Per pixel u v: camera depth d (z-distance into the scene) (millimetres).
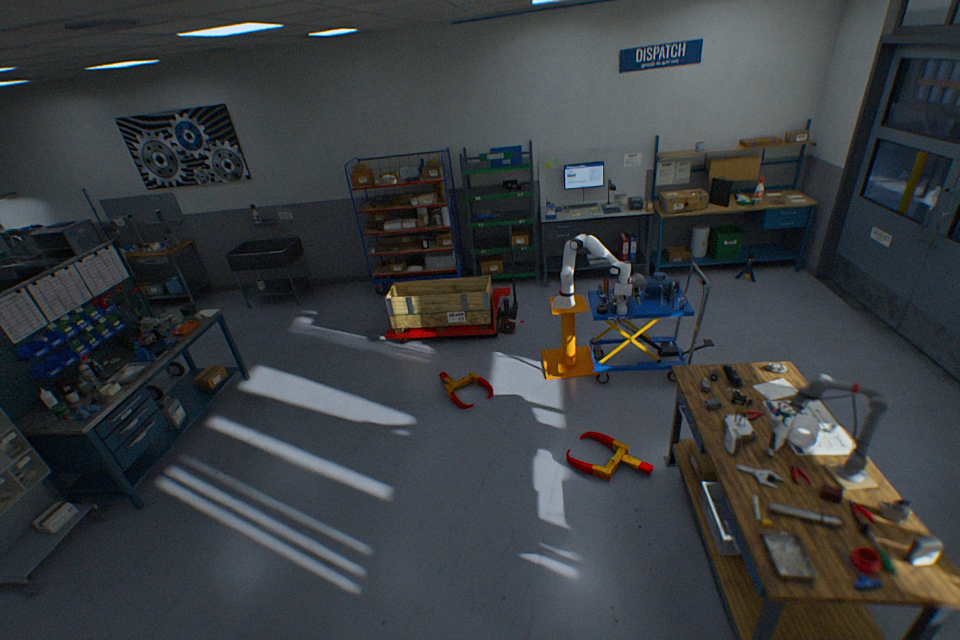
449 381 4749
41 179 7072
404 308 5369
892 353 4402
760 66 5373
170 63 6034
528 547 3159
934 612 1921
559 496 3480
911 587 1867
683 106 5663
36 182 7106
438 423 4330
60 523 3556
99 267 4313
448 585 3001
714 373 3075
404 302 5328
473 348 5344
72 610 3167
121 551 3532
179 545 3515
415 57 5700
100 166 6863
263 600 3064
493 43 5538
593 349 5043
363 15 3679
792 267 6078
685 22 5237
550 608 2804
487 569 3061
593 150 5998
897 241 4595
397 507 3572
